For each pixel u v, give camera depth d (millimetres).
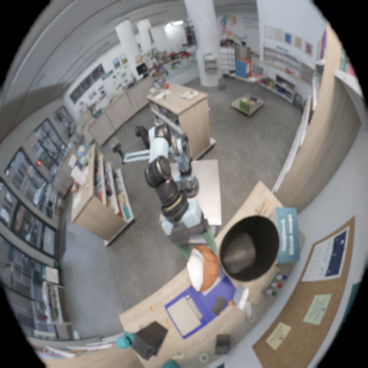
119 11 1746
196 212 241
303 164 554
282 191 906
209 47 2400
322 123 263
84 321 1073
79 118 7324
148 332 365
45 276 1014
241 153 1965
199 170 1013
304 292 186
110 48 5684
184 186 332
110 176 2011
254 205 670
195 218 237
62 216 2884
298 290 234
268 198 654
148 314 524
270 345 147
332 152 241
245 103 2118
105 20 1740
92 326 1039
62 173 2914
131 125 3734
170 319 492
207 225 262
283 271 420
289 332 117
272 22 1083
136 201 2110
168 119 1823
